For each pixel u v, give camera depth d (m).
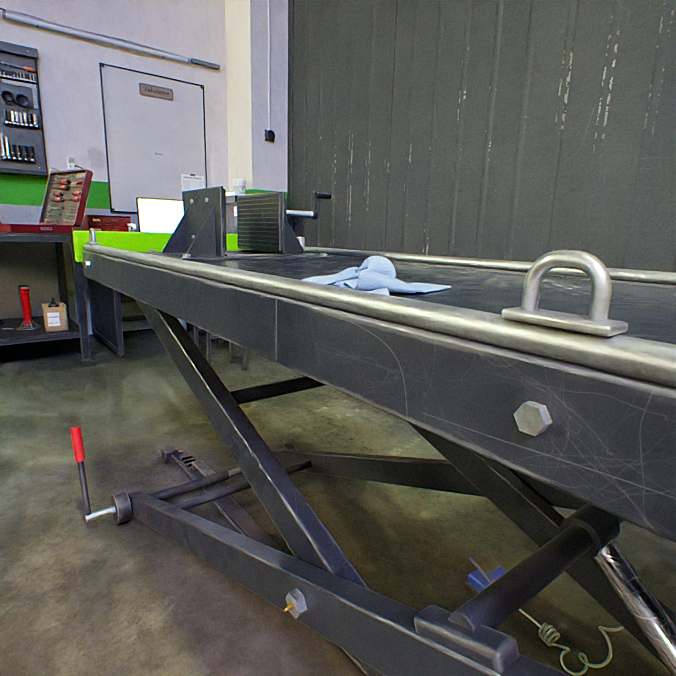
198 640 1.033
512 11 2.427
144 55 3.765
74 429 1.376
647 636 0.536
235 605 1.132
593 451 0.251
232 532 0.883
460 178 2.793
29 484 1.634
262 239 1.314
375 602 0.535
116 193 3.815
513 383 0.285
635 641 1.061
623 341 0.241
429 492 1.651
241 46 3.928
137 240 1.416
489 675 0.392
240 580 0.802
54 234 2.887
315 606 0.609
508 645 0.397
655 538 1.429
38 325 3.219
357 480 1.718
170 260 0.768
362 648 0.535
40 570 1.229
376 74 3.240
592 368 0.256
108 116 3.678
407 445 2.013
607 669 0.990
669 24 1.911
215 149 4.259
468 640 0.412
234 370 3.018
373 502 1.580
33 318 3.500
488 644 0.401
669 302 0.572
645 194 2.047
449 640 0.428
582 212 2.264
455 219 2.855
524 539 1.408
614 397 0.240
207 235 1.154
